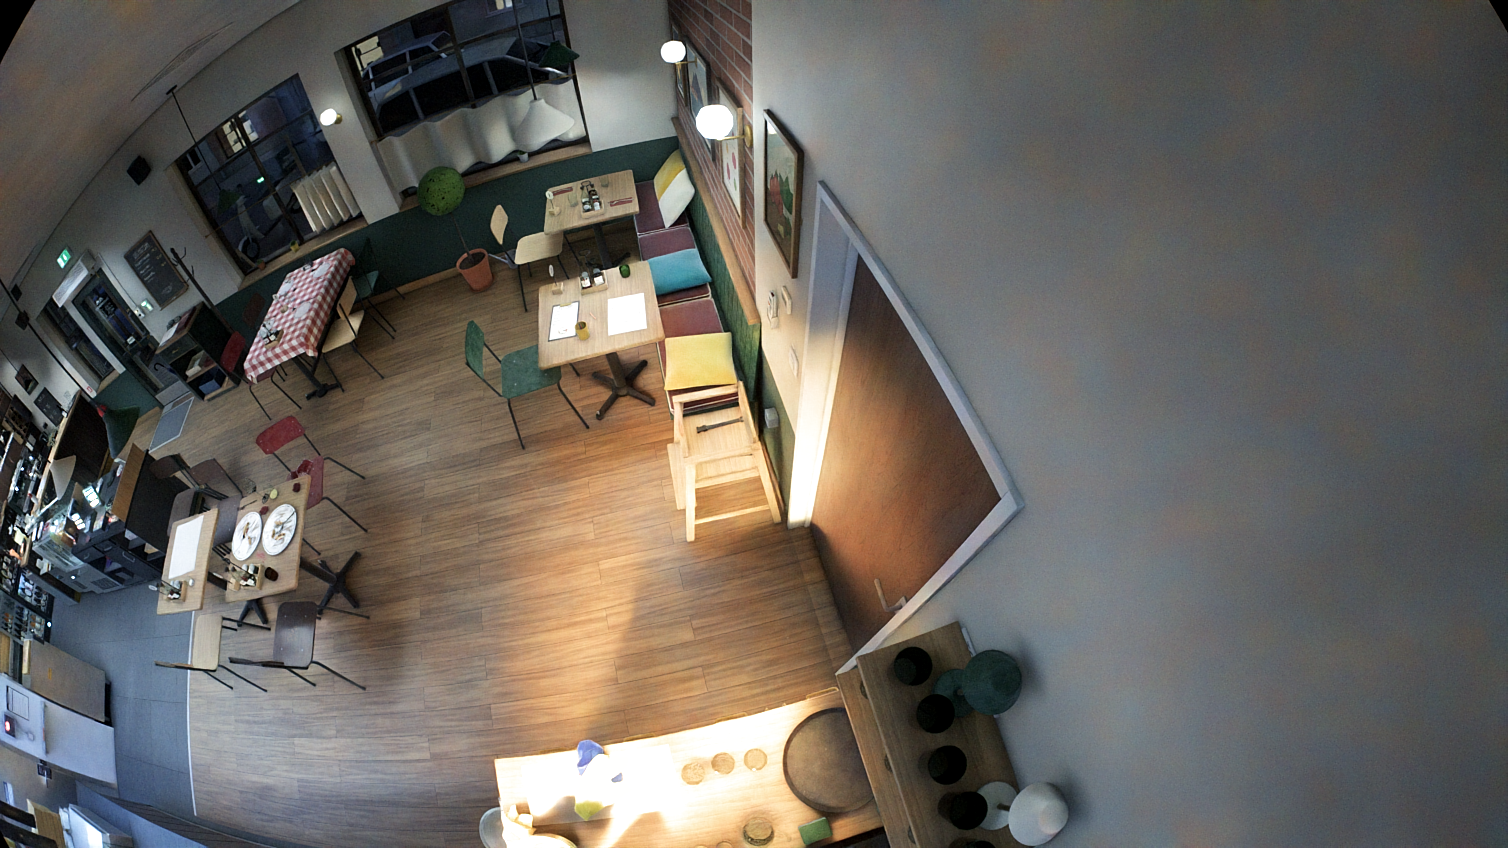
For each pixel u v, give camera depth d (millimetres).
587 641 2518
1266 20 150
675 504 2953
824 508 2435
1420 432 138
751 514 2920
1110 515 512
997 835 735
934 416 1143
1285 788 235
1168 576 426
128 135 1209
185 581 1729
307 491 2140
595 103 3338
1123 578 500
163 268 2414
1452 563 105
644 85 3331
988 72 492
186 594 1710
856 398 1645
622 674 2431
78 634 1760
